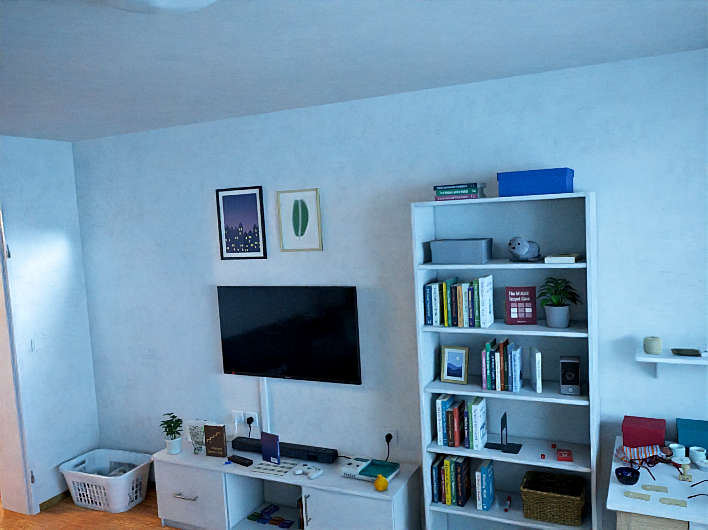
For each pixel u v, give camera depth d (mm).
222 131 3704
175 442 3680
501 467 3115
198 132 3785
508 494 3088
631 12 2012
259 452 3612
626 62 2700
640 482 2383
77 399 4310
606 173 2784
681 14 2066
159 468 3679
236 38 2056
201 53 2216
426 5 1830
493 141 2993
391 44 2237
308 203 3482
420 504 3379
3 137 3837
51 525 3831
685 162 2640
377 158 3274
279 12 1819
